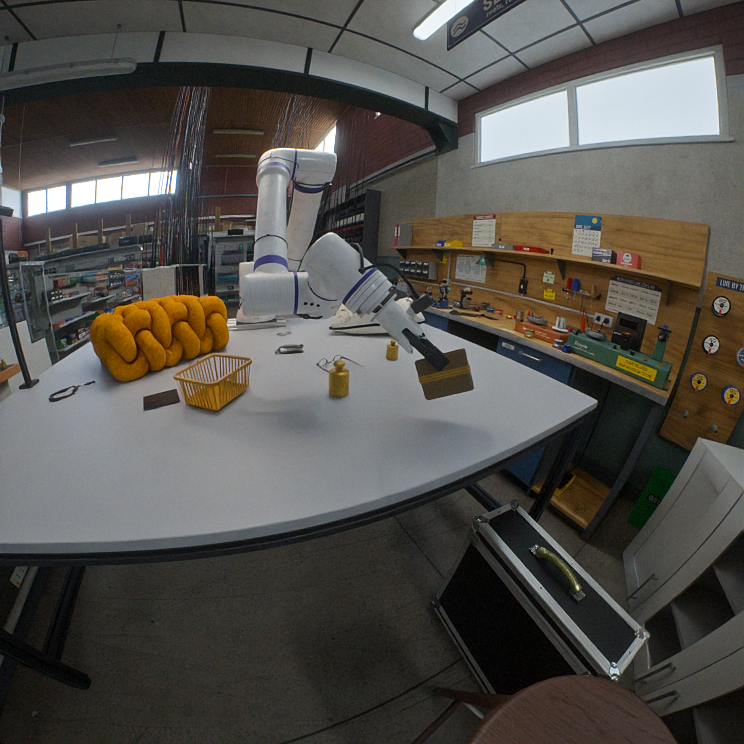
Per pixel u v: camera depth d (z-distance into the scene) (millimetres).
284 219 669
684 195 771
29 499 209
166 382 673
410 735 388
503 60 1253
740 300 632
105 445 382
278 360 898
